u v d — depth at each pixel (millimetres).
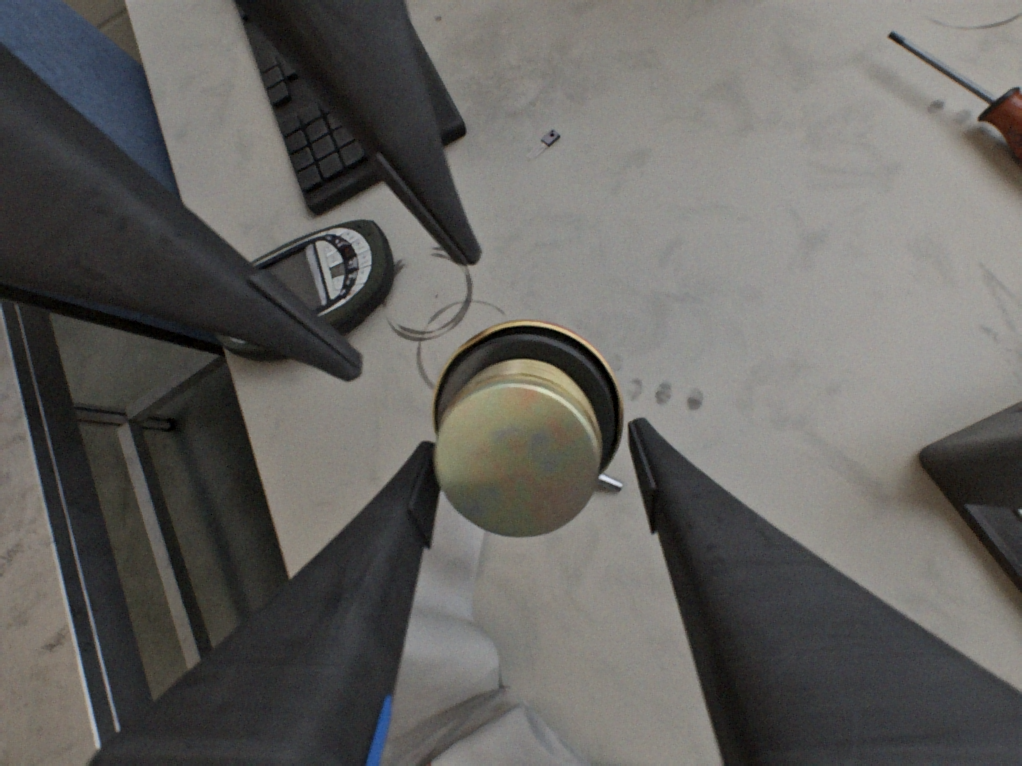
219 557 1092
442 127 304
